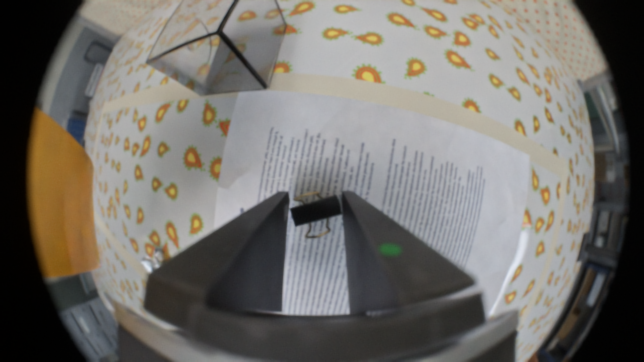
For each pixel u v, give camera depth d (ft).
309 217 0.394
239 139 0.467
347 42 0.449
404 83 0.434
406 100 0.433
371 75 0.442
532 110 0.385
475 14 0.407
